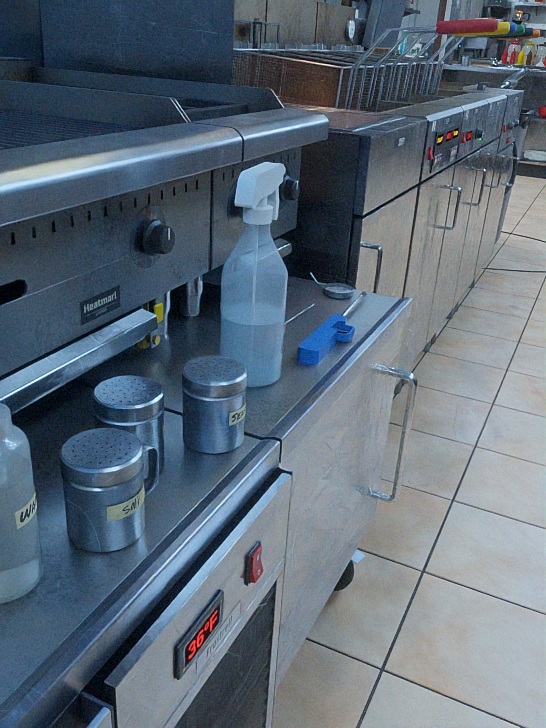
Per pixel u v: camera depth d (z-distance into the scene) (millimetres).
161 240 854
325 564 1168
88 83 1388
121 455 602
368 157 1306
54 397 869
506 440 2110
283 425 830
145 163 758
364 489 1309
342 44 2724
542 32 6069
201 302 1200
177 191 915
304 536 1010
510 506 1806
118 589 578
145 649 562
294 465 890
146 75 1445
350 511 1245
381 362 1192
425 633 1402
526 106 6377
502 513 1777
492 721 1226
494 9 9777
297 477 919
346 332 1075
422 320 2149
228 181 1032
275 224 1221
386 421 1346
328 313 1186
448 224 2168
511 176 3729
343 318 1108
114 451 607
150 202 866
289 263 1461
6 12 1575
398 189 1542
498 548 1652
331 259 1416
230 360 787
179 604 609
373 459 1319
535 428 2186
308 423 875
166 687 616
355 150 1311
